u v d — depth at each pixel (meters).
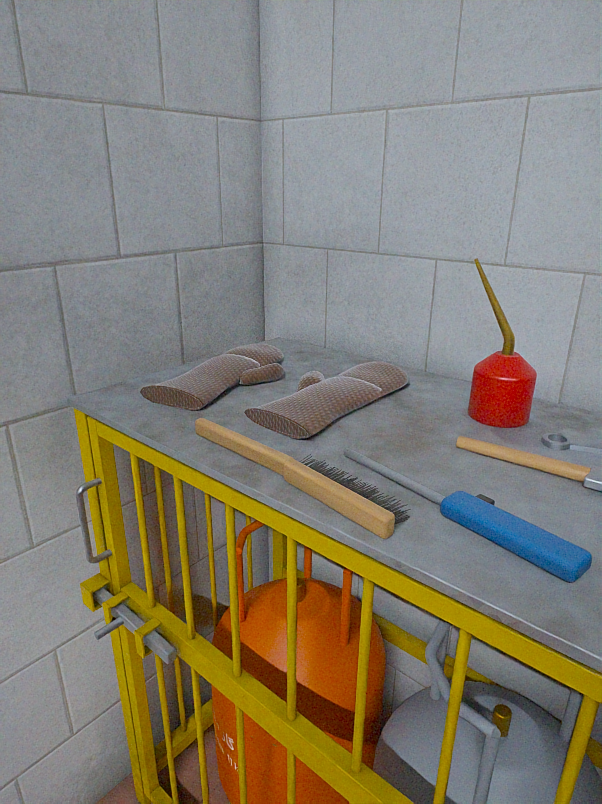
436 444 0.610
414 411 0.698
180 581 1.070
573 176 0.650
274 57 0.879
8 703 0.847
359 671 0.511
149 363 0.885
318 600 0.891
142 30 0.739
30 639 0.847
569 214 0.664
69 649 0.909
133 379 0.810
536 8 0.627
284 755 0.822
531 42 0.640
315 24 0.815
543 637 0.358
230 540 0.595
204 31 0.809
